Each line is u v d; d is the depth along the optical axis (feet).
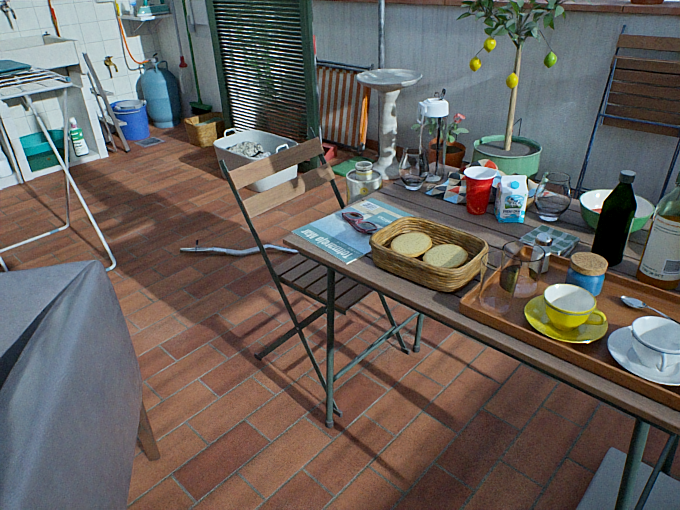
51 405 2.799
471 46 10.030
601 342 2.951
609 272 3.426
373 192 5.109
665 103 7.895
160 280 8.128
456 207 4.555
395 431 5.427
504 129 10.228
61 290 3.925
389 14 11.032
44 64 11.376
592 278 3.255
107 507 3.271
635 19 7.999
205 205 10.452
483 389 5.878
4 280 3.911
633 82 8.352
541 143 9.815
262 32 10.875
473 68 8.445
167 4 13.940
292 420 5.612
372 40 11.605
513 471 4.963
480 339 3.231
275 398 5.897
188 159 12.812
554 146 9.663
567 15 8.640
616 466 4.724
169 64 15.203
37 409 2.751
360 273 3.711
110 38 14.127
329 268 4.051
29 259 8.876
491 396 5.783
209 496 4.874
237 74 11.888
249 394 5.967
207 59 13.771
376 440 5.339
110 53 14.254
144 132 14.330
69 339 3.255
